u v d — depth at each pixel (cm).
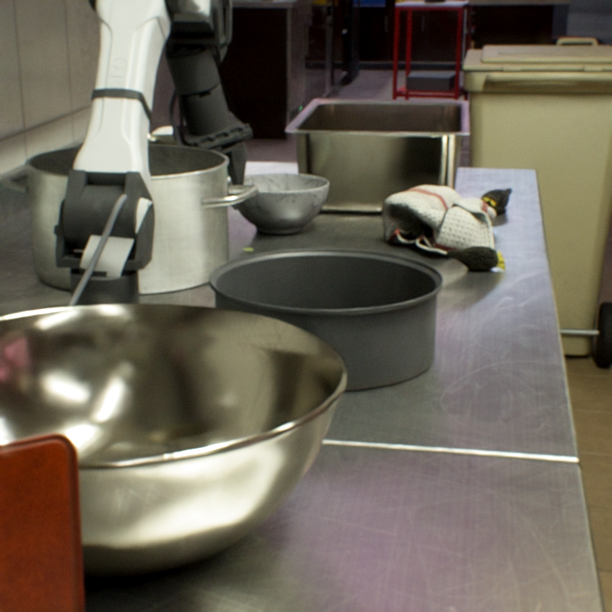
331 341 99.4
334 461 87.3
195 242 130.1
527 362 108.2
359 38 1175.5
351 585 70.6
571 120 353.0
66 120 190.6
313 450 70.4
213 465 63.0
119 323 87.6
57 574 48.6
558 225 363.9
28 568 47.9
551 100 352.0
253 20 790.7
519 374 105.2
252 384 84.8
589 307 371.2
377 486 83.3
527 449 89.6
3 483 46.4
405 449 90.2
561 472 85.8
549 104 352.5
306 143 164.9
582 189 359.2
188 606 68.4
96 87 115.3
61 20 186.9
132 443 85.8
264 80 800.6
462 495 82.1
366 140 163.5
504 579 71.4
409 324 101.9
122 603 68.8
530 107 353.6
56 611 49.0
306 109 184.6
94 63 202.7
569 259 366.9
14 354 84.7
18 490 46.8
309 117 182.6
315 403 78.8
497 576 71.8
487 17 771.8
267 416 83.0
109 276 110.3
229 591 69.9
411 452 88.9
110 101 114.3
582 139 354.3
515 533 76.9
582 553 74.6
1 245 149.9
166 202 126.7
